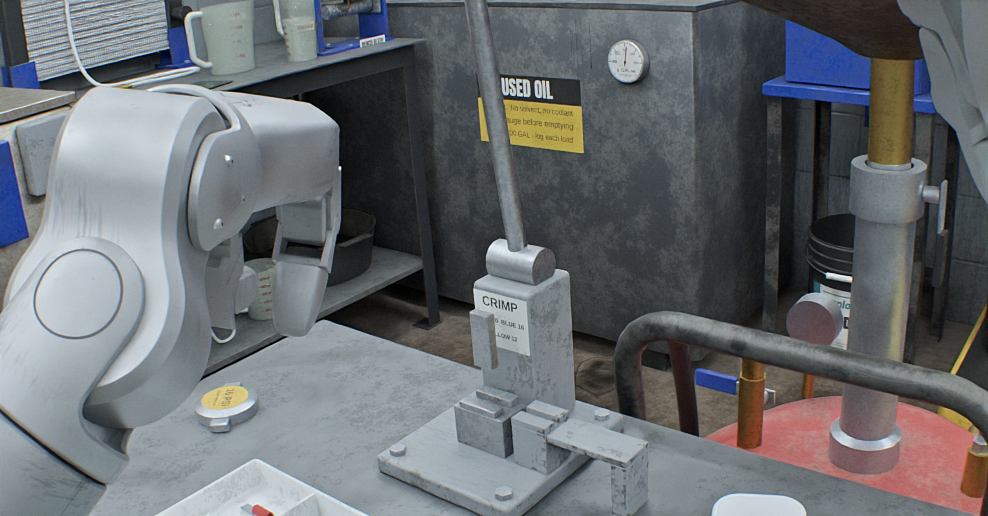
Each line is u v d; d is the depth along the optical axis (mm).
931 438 837
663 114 2321
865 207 716
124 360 240
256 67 2460
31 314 233
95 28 2409
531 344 632
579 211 2589
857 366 587
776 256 2470
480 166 2766
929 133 2093
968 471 745
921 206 710
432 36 2718
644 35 2279
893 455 788
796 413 912
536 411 624
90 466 237
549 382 656
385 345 848
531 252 630
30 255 248
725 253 2519
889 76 680
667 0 2309
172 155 254
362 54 2500
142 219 253
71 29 2330
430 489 622
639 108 2359
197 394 778
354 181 3148
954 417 2086
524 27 2500
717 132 2359
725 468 626
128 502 627
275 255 418
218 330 2525
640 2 2291
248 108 333
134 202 252
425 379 782
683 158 2326
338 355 834
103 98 263
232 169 280
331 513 593
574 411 688
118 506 622
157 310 246
